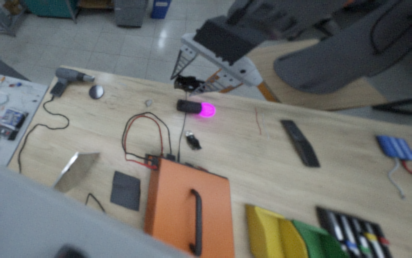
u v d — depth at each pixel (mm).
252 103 547
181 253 113
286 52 663
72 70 688
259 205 414
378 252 333
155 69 1709
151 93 635
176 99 603
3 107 790
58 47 2177
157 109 596
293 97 569
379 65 422
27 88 827
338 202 392
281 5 160
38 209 131
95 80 717
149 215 387
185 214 335
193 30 1901
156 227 333
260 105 539
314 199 402
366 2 1123
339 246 332
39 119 664
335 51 469
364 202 385
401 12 373
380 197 384
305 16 157
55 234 120
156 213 345
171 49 1811
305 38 1583
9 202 137
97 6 2142
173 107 589
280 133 488
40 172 554
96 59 1938
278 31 175
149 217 383
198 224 299
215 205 334
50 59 2082
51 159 570
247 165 462
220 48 169
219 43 168
